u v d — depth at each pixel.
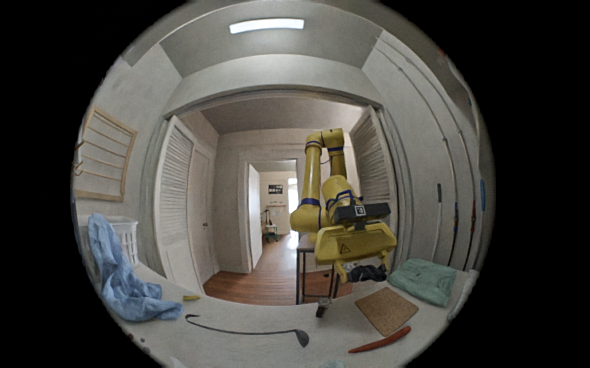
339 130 0.647
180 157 0.838
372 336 0.081
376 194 0.786
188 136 0.910
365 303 0.216
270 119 1.836
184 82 0.620
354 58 0.575
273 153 2.043
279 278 1.661
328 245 0.213
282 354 0.093
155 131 0.554
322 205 1.982
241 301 1.035
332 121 1.846
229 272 1.734
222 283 1.362
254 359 0.070
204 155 1.618
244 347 0.104
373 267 0.151
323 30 0.333
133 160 0.402
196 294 0.268
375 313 0.155
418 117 0.354
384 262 0.157
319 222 0.411
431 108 0.214
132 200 0.410
